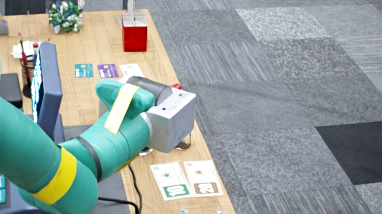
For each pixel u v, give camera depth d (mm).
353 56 4454
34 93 1501
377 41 4660
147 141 1082
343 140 3636
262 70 4238
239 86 4062
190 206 1648
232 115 3794
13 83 1820
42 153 847
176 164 1783
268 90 4038
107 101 1067
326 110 3881
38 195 887
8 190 1404
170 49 4416
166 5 4991
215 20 4813
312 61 4368
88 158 1002
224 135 3627
